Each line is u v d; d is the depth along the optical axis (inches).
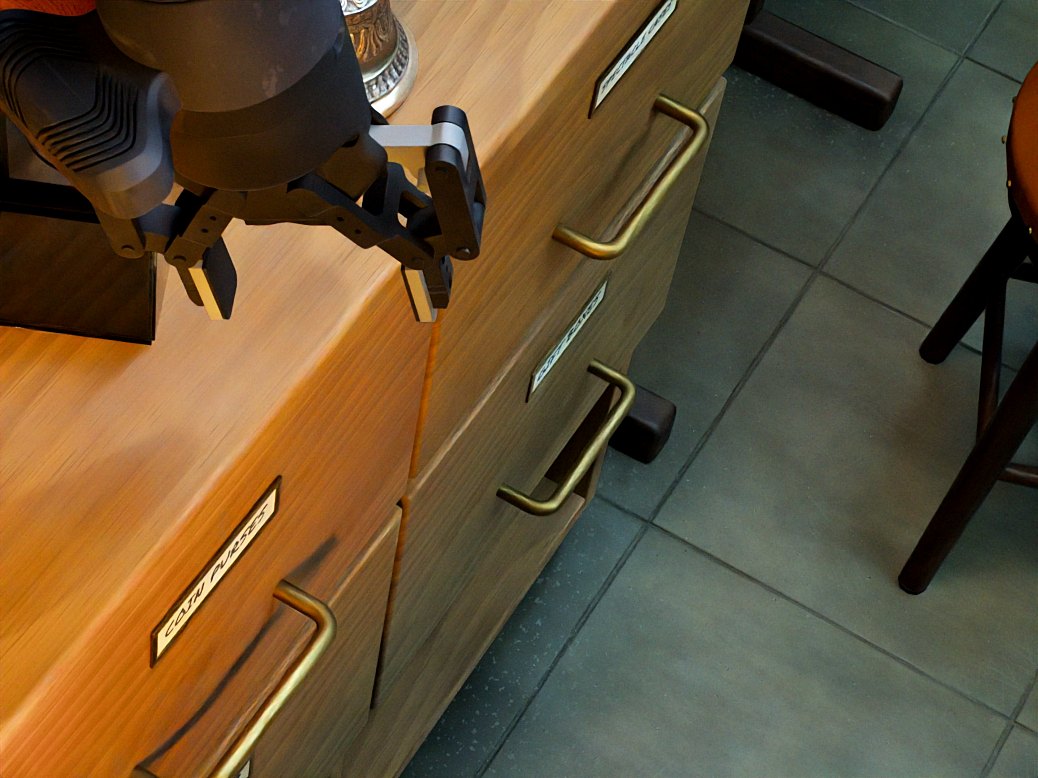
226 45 30.95
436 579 60.93
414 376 49.88
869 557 83.48
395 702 73.46
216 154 32.70
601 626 80.57
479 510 61.55
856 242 91.74
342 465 48.28
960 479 79.07
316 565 50.14
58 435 40.43
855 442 86.26
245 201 34.77
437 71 46.26
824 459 85.66
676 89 58.61
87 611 38.58
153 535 39.53
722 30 60.00
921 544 81.45
